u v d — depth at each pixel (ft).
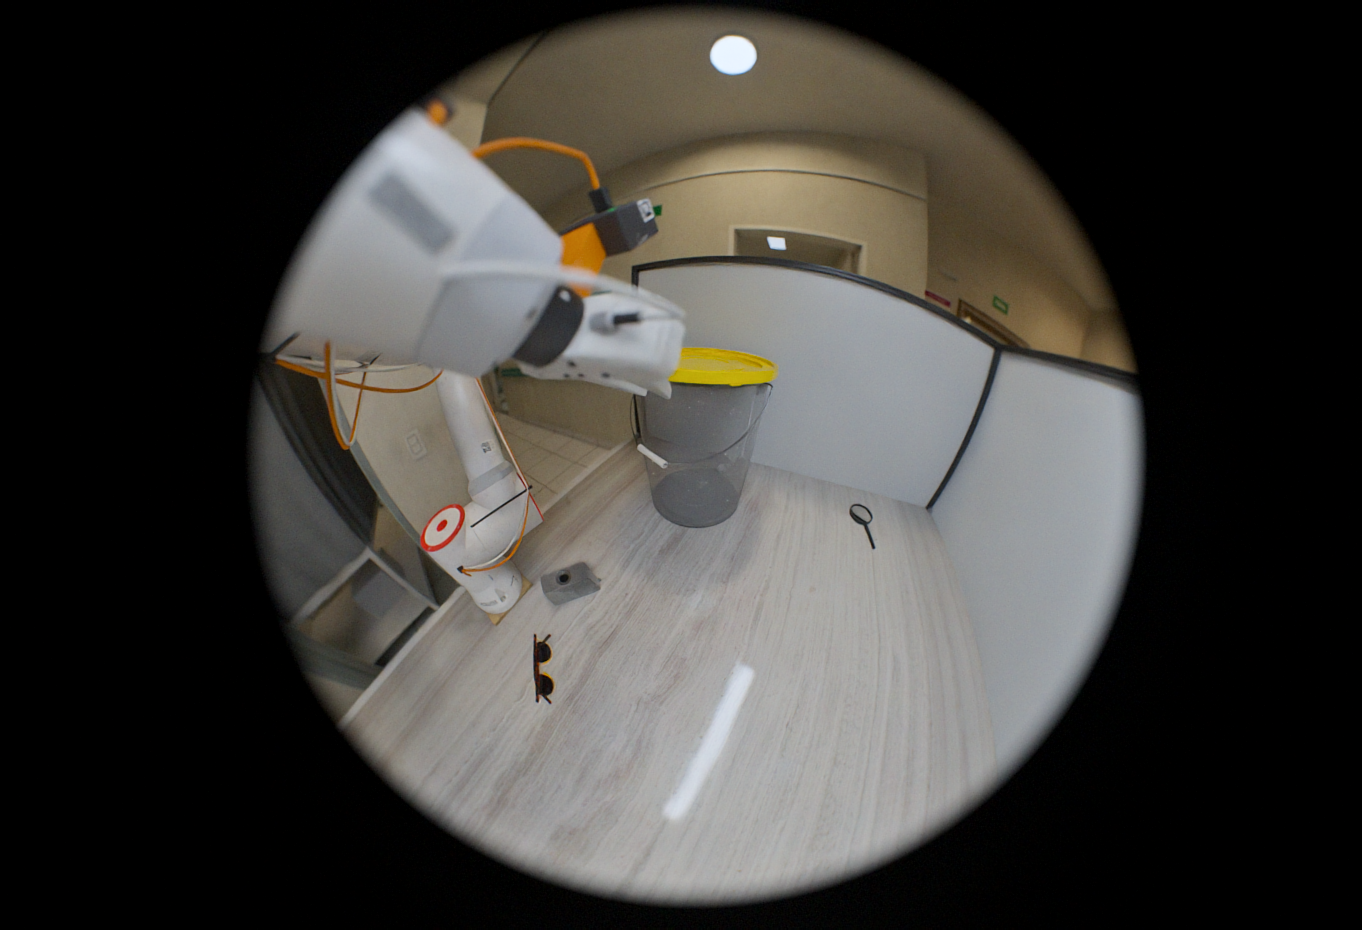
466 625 0.722
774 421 2.339
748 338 2.010
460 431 0.802
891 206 1.445
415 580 1.774
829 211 2.185
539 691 0.548
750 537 1.766
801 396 2.087
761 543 1.711
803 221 2.568
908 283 2.276
